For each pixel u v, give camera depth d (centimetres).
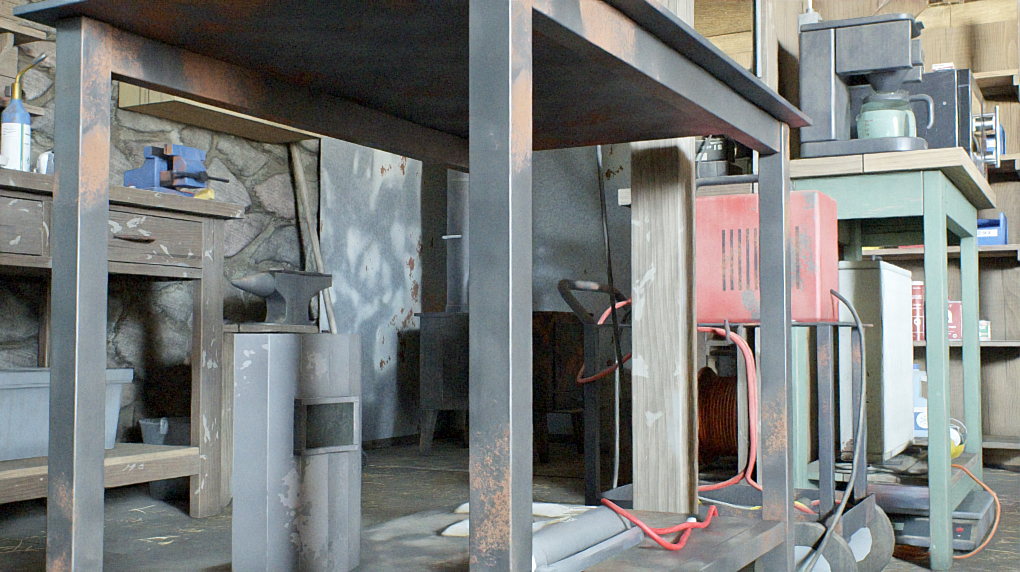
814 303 210.5
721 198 220.0
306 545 126.3
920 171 247.7
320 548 127.6
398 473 420.6
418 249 544.5
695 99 135.1
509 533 89.3
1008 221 449.2
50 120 358.1
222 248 325.8
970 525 264.8
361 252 502.2
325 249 478.7
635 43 117.6
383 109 162.7
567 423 535.3
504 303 90.4
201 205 311.6
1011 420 445.6
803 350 264.3
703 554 141.8
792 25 284.8
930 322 245.3
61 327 114.6
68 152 115.2
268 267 452.7
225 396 336.1
